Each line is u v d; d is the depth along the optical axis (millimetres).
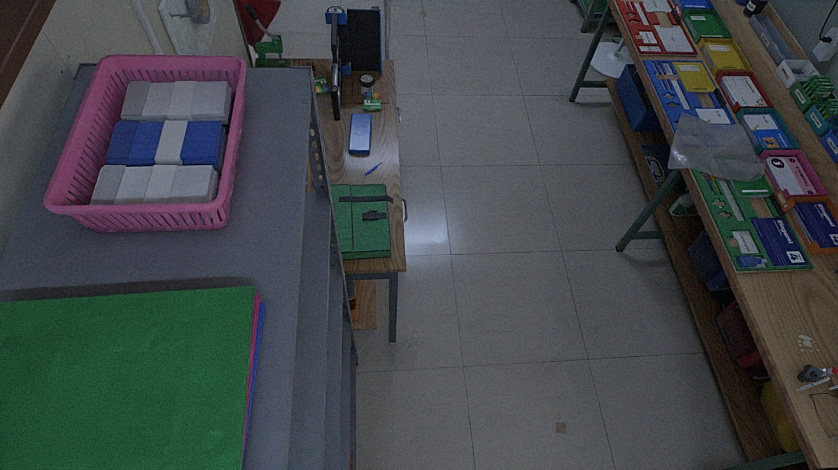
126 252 689
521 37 3603
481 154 2981
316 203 1206
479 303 2466
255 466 563
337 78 1853
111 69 781
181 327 599
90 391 553
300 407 956
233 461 528
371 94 2091
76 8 900
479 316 2430
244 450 565
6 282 652
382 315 2390
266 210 744
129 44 1091
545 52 3536
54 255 677
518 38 3594
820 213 1915
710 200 1910
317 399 967
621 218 2818
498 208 2782
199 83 803
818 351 1635
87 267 672
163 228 700
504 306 2469
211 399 559
